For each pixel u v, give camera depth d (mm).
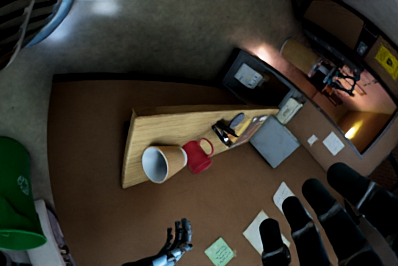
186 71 1460
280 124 998
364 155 1342
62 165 413
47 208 1341
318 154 1849
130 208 464
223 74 1781
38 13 149
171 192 594
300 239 68
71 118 561
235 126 700
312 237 63
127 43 884
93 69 851
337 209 57
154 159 456
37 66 510
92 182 449
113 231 377
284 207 93
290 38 2033
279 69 2746
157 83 1181
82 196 394
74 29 555
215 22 1166
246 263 485
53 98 557
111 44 811
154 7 782
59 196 340
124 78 1000
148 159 436
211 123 549
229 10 1121
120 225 404
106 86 848
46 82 632
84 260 258
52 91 577
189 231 351
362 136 3537
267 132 1056
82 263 247
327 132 1723
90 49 732
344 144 1561
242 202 728
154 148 422
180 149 465
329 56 2297
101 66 880
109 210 419
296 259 571
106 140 601
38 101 654
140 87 1024
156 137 404
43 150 906
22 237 433
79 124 569
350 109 7669
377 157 1194
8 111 456
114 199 455
